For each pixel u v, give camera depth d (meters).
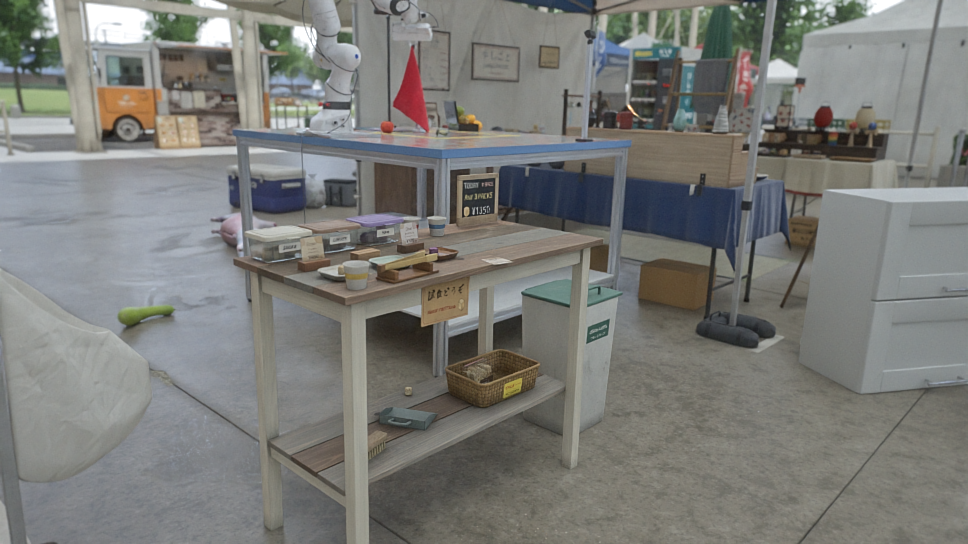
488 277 1.680
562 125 6.668
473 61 5.874
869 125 5.221
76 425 1.468
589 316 2.222
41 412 1.437
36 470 1.469
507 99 6.386
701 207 3.451
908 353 2.736
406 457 1.650
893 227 2.562
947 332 2.760
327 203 7.066
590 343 2.263
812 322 2.953
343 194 6.969
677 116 3.520
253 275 1.633
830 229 2.833
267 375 1.690
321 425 1.801
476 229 2.060
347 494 1.499
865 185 5.000
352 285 1.382
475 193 2.086
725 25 7.345
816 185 5.213
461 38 5.817
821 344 2.908
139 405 1.563
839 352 2.814
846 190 2.848
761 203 3.567
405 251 1.714
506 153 2.756
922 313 2.696
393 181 5.110
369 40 5.135
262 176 6.428
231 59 16.370
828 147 5.396
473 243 1.859
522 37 6.361
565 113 6.623
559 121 7.022
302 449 1.678
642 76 9.972
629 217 3.746
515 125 6.523
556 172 4.051
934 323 2.732
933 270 2.666
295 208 6.620
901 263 2.612
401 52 5.409
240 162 3.549
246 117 14.495
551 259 1.856
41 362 1.414
